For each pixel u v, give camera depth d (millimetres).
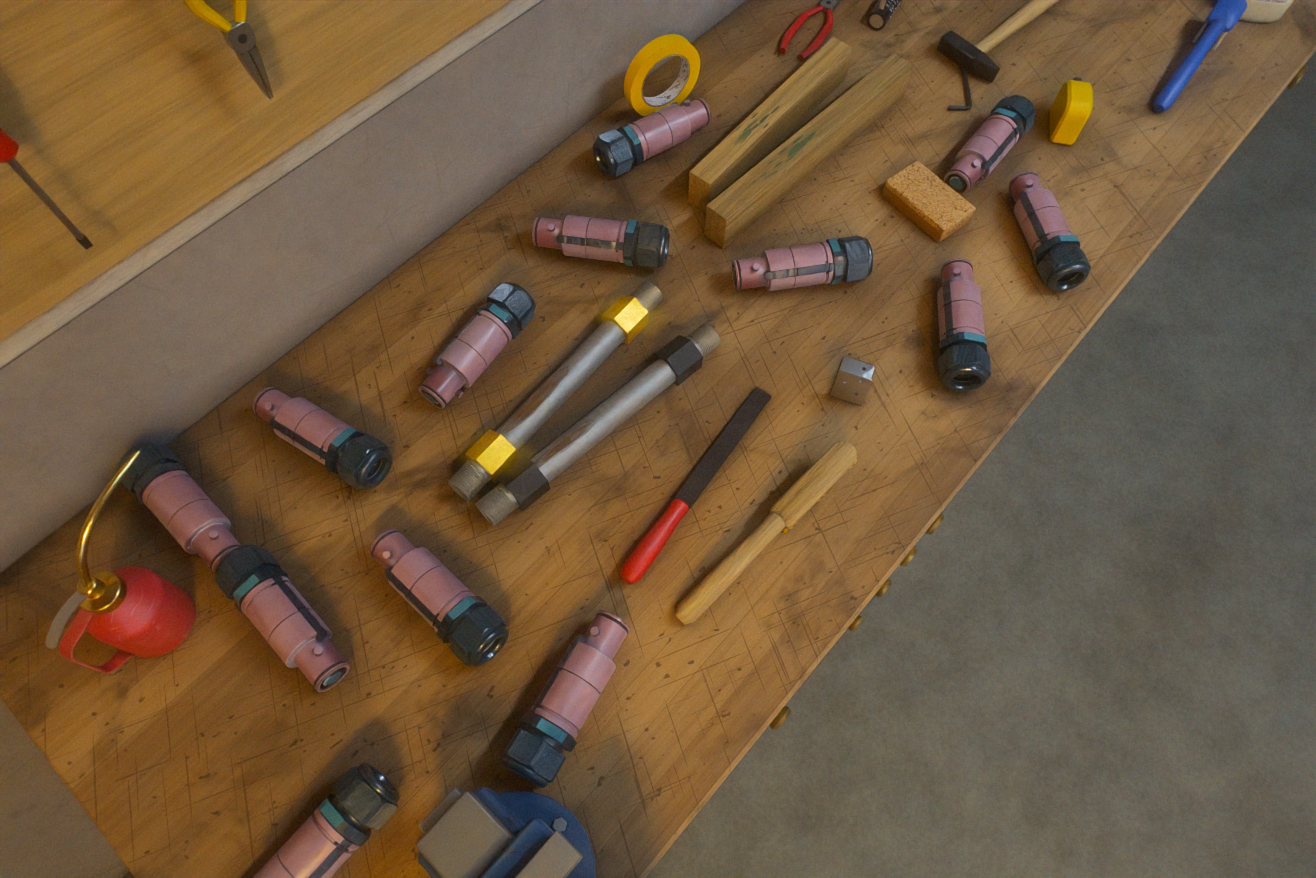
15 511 901
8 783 1166
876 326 1084
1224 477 1960
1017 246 1143
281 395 990
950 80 1286
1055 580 1848
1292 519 1914
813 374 1051
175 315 903
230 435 1009
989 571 1856
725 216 1089
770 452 1003
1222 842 1617
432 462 995
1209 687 1746
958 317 1029
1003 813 1638
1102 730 1707
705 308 1095
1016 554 1874
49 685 878
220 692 876
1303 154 2416
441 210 1122
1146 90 1278
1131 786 1661
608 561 941
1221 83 1286
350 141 938
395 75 907
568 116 1204
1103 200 1180
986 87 1279
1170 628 1801
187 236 858
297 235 963
